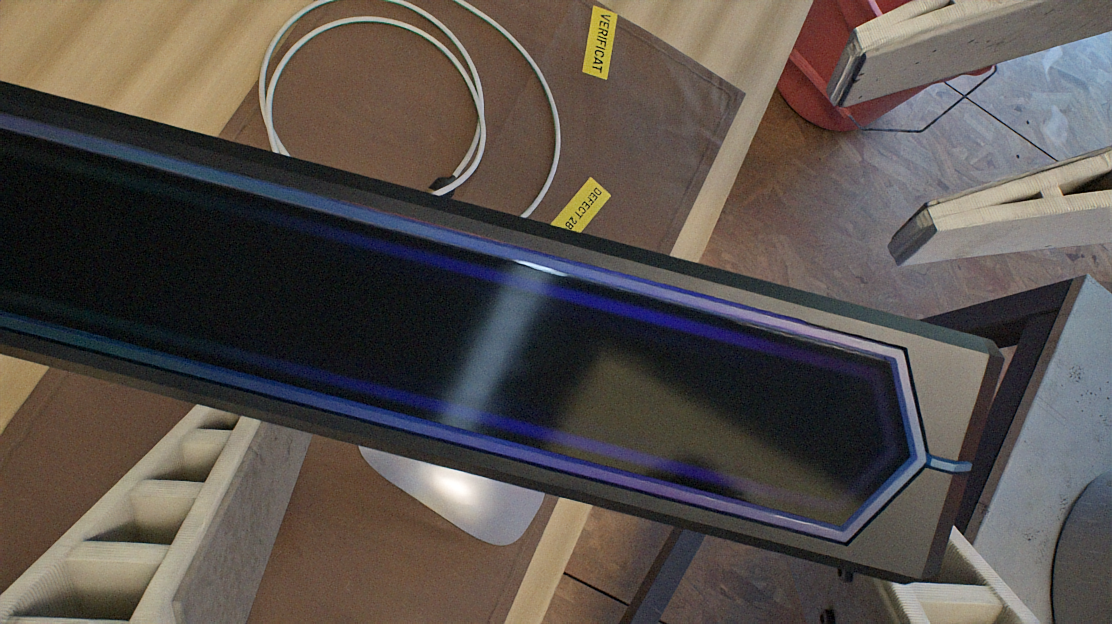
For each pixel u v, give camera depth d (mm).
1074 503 690
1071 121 1802
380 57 521
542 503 496
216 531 98
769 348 77
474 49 542
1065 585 655
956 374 77
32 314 77
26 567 410
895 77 139
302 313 77
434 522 475
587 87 563
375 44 522
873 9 1279
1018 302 808
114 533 98
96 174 76
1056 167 122
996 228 124
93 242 77
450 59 533
